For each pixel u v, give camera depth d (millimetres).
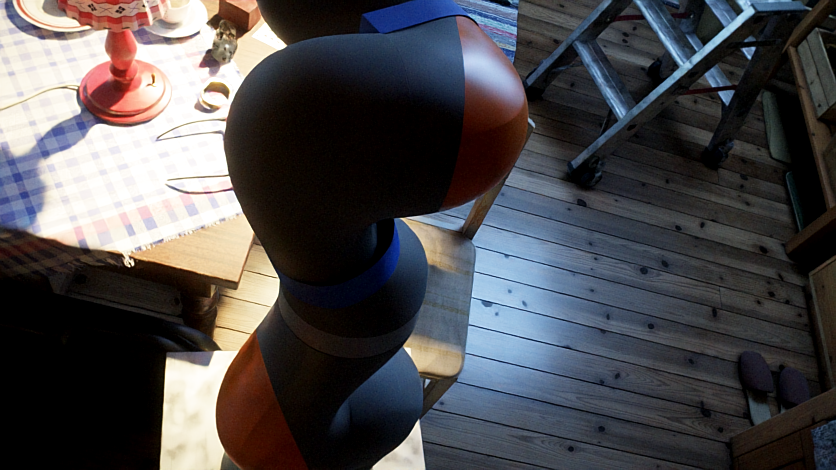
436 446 1862
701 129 2822
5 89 1264
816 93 2676
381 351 640
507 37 2831
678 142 2745
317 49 468
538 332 2127
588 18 2414
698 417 2100
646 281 2333
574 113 2690
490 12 2892
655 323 2249
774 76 3147
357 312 586
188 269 1162
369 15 511
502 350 2065
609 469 1943
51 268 1214
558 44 2894
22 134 1222
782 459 1842
